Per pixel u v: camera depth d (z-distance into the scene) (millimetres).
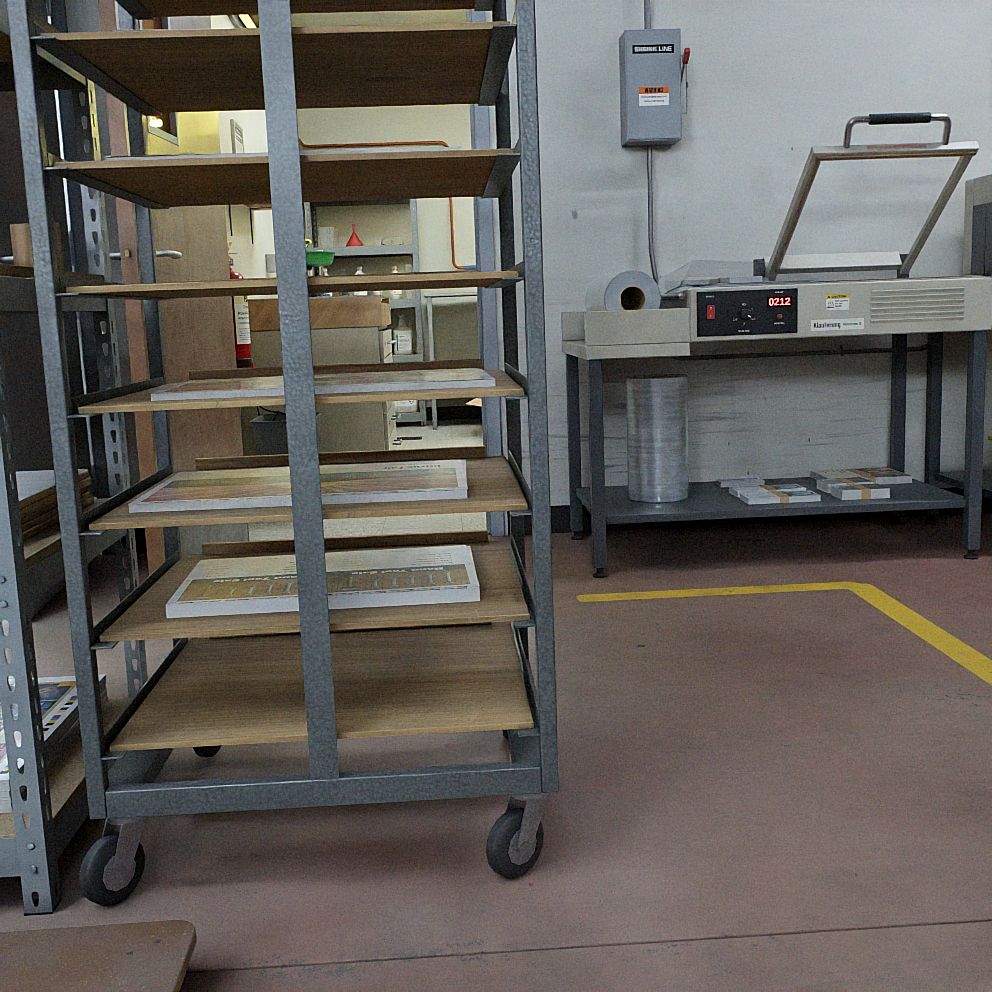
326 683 1562
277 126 1442
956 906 1515
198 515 1565
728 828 1764
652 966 1404
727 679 2460
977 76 3957
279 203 1457
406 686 1786
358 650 1987
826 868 1629
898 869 1618
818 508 3450
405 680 1815
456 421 8492
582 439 4084
